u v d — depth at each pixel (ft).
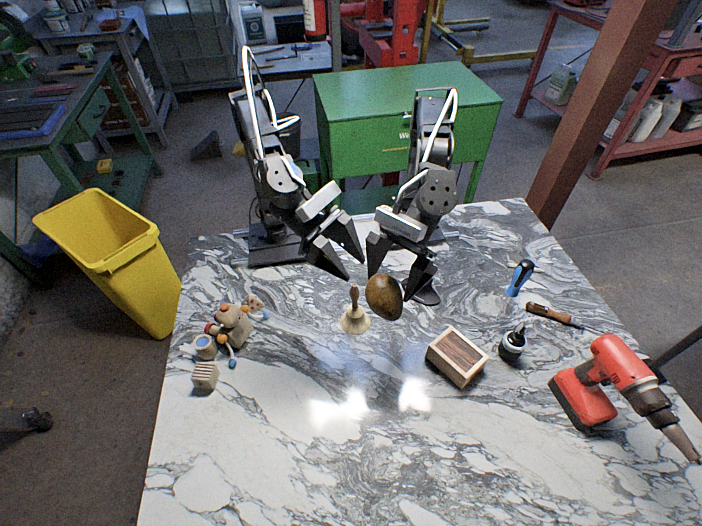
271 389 2.764
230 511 2.245
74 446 4.957
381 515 2.216
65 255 7.435
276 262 3.637
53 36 7.835
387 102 5.117
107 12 8.751
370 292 2.202
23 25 6.510
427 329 3.093
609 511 2.208
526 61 14.104
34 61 7.003
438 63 6.072
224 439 2.528
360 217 3.988
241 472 2.388
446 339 2.815
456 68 5.910
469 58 12.768
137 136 8.430
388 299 2.167
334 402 2.688
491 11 18.878
